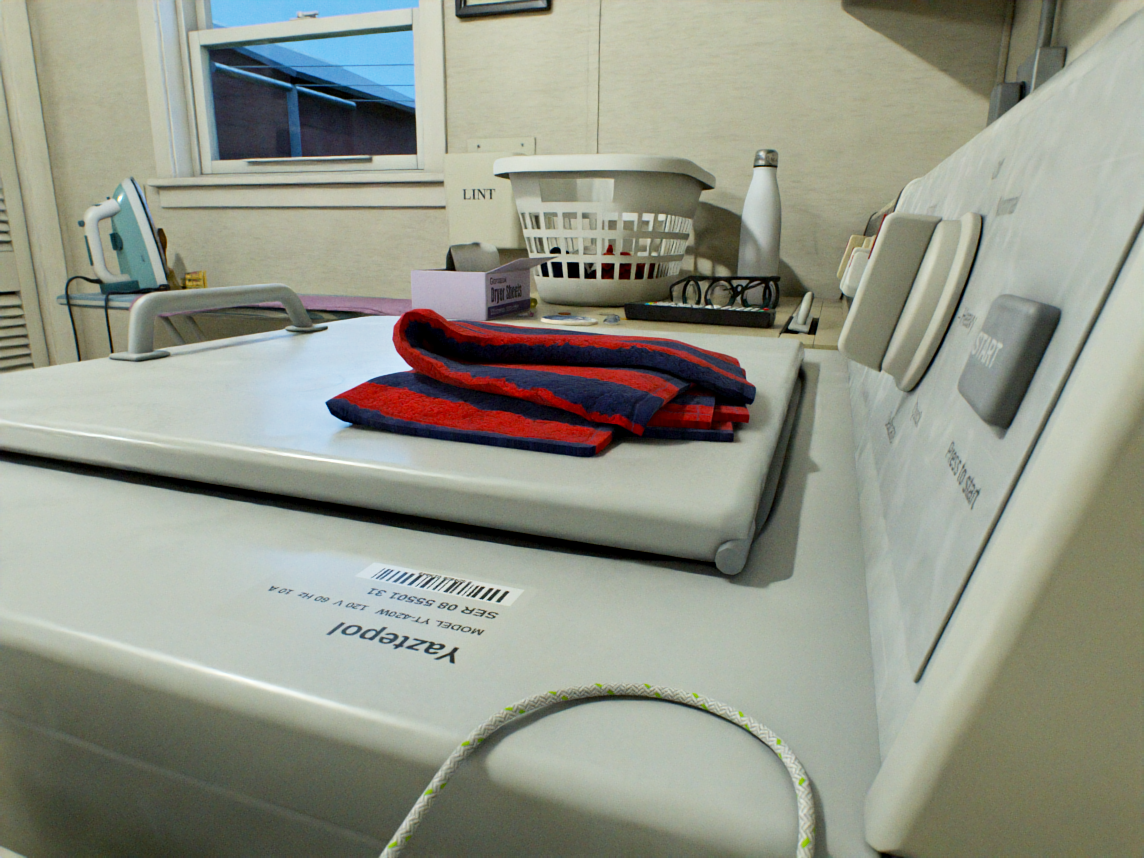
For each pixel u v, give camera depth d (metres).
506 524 0.262
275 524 0.275
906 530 0.201
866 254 0.560
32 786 0.215
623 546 0.250
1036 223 0.179
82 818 0.210
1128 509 0.102
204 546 0.254
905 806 0.125
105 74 1.958
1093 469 0.103
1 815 0.225
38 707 0.203
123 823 0.203
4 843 0.229
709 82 1.463
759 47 1.418
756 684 0.180
